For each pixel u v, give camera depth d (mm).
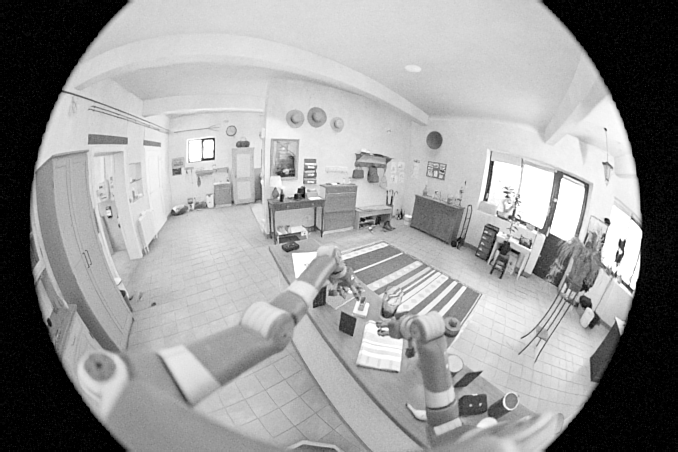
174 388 103
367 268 2996
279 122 3072
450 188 4184
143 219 2498
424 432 294
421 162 4789
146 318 1327
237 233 3854
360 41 1455
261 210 5487
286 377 1250
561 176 1821
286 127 3176
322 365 977
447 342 458
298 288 429
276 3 739
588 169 999
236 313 1856
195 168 5013
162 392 56
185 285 2078
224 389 992
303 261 1242
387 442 473
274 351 291
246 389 1057
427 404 269
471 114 3056
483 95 1951
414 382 492
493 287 2429
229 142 5350
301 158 3561
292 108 3083
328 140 3710
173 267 2375
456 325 461
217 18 721
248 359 230
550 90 722
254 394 1032
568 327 1014
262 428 758
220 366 183
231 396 952
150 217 2861
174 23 481
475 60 1161
